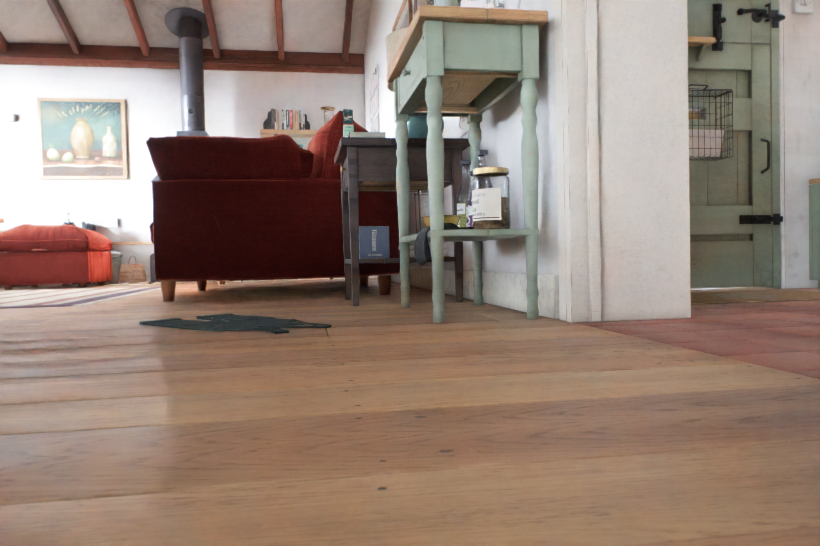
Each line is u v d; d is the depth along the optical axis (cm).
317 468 54.0
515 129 205.8
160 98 612.7
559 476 50.8
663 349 115.6
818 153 287.1
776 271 284.7
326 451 58.7
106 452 59.9
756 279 283.3
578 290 163.2
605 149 163.7
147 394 85.9
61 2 546.8
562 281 168.2
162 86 612.8
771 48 282.0
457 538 40.0
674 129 166.8
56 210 599.1
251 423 69.4
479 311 205.1
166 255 286.2
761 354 107.7
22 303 291.6
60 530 42.6
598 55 162.8
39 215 596.7
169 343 139.9
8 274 474.2
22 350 133.3
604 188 163.9
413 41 183.6
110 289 431.9
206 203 288.2
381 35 512.7
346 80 642.3
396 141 222.9
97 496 48.8
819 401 73.7
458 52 169.2
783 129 284.3
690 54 275.7
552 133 176.2
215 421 71.0
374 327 163.1
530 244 173.7
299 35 609.4
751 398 75.9
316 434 64.5
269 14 579.9
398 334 147.1
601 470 52.0
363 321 179.5
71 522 43.8
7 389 91.7
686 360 103.4
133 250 597.8
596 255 162.6
